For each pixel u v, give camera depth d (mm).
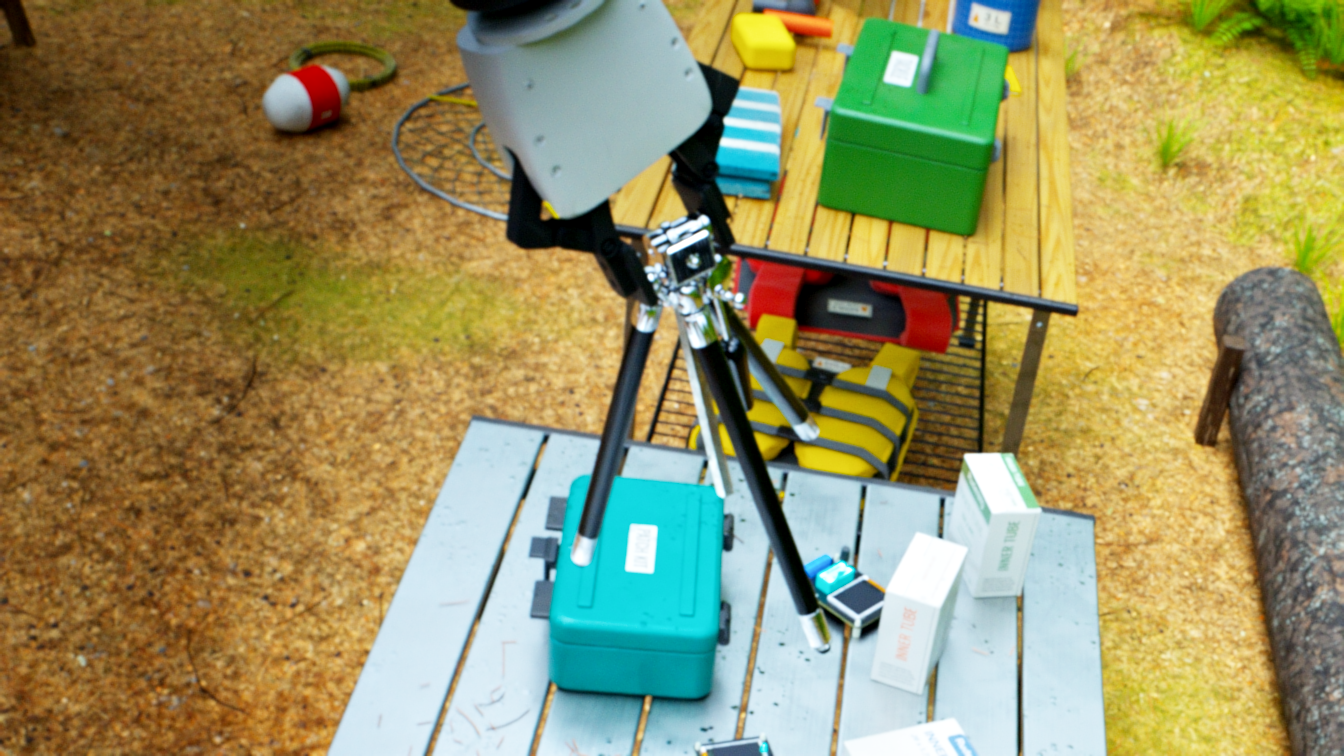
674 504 1422
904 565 1392
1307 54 4338
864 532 1571
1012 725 1421
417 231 3194
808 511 1575
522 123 765
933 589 1377
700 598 1340
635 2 772
